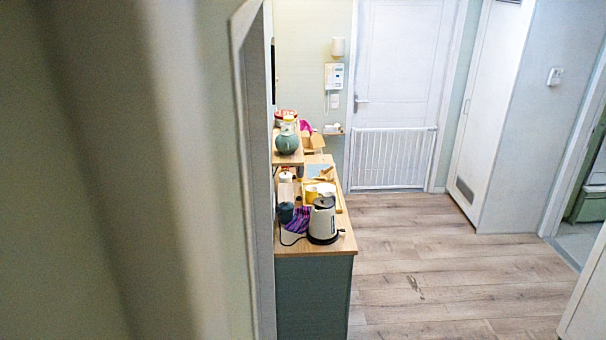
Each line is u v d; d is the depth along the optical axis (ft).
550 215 11.293
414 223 12.279
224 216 1.333
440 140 13.003
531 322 8.878
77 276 0.384
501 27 10.145
